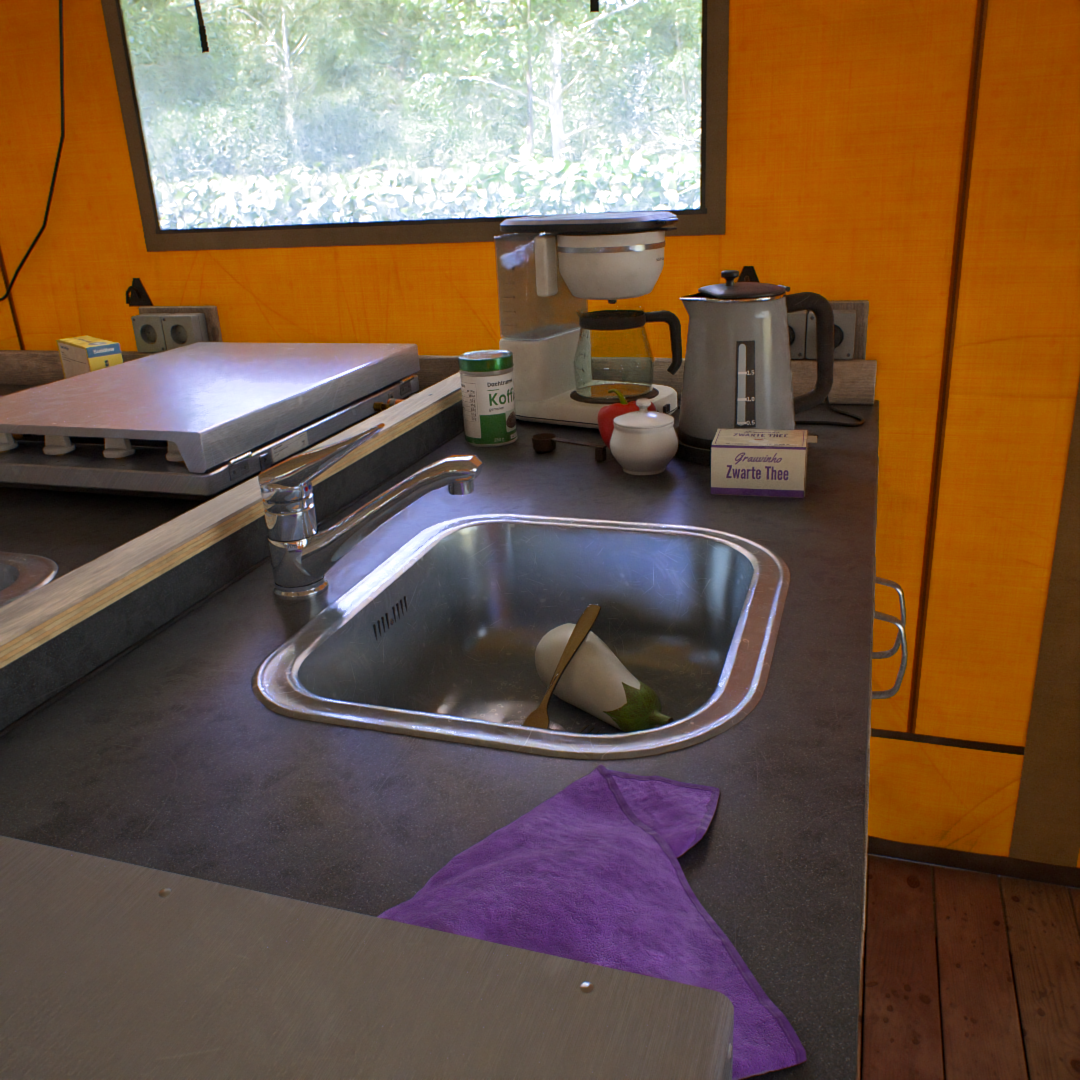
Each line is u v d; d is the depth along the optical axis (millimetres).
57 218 2020
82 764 684
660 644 1080
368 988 346
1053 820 1776
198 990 349
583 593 1097
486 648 1125
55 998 349
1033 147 1425
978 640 1703
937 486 1634
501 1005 336
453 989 344
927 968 1650
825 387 1323
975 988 1605
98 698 772
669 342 1696
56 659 774
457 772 652
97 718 743
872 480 1187
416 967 354
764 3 1470
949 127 1452
